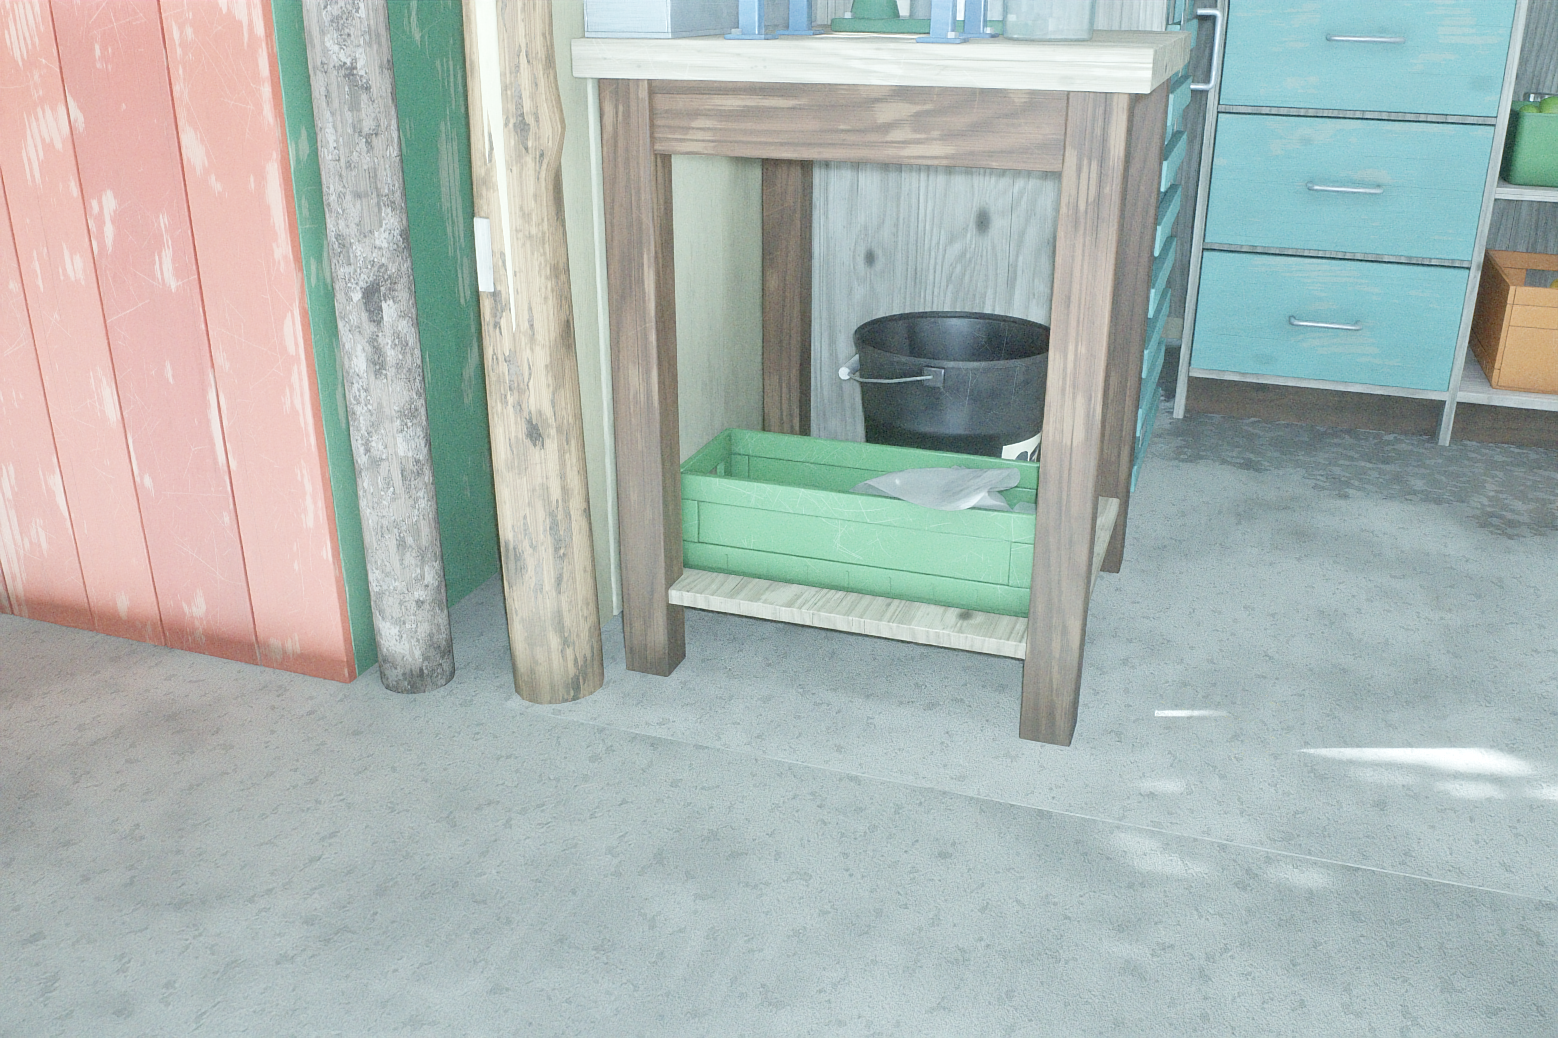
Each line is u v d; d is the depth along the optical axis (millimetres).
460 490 1841
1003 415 1734
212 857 1319
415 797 1422
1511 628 1793
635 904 1258
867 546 1590
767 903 1260
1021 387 1726
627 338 1516
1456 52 2261
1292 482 2325
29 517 1742
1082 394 1365
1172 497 2255
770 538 1630
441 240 1720
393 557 1561
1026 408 1751
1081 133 1274
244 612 1668
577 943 1206
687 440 1947
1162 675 1673
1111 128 1264
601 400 1667
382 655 1623
